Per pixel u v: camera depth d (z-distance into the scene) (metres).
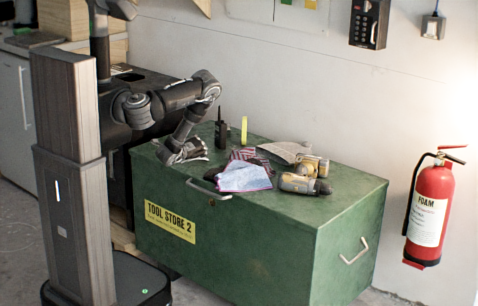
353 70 2.374
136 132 2.686
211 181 2.262
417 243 2.211
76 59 1.703
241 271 2.289
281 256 2.124
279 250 2.122
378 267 2.579
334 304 2.280
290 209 2.082
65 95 1.742
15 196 3.320
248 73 2.739
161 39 3.052
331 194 2.194
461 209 2.236
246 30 2.671
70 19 2.910
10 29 3.244
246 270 2.269
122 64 3.068
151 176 2.482
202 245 2.397
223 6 2.716
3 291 2.512
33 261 2.740
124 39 3.199
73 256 1.970
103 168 1.864
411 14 2.138
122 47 3.206
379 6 2.125
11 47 2.888
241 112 2.839
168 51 3.044
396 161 2.368
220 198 2.166
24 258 2.758
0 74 3.120
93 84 1.754
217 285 2.412
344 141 2.505
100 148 1.849
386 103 2.321
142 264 2.341
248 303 2.320
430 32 2.064
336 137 2.526
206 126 2.783
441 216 2.146
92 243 1.912
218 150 2.532
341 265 2.216
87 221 1.868
